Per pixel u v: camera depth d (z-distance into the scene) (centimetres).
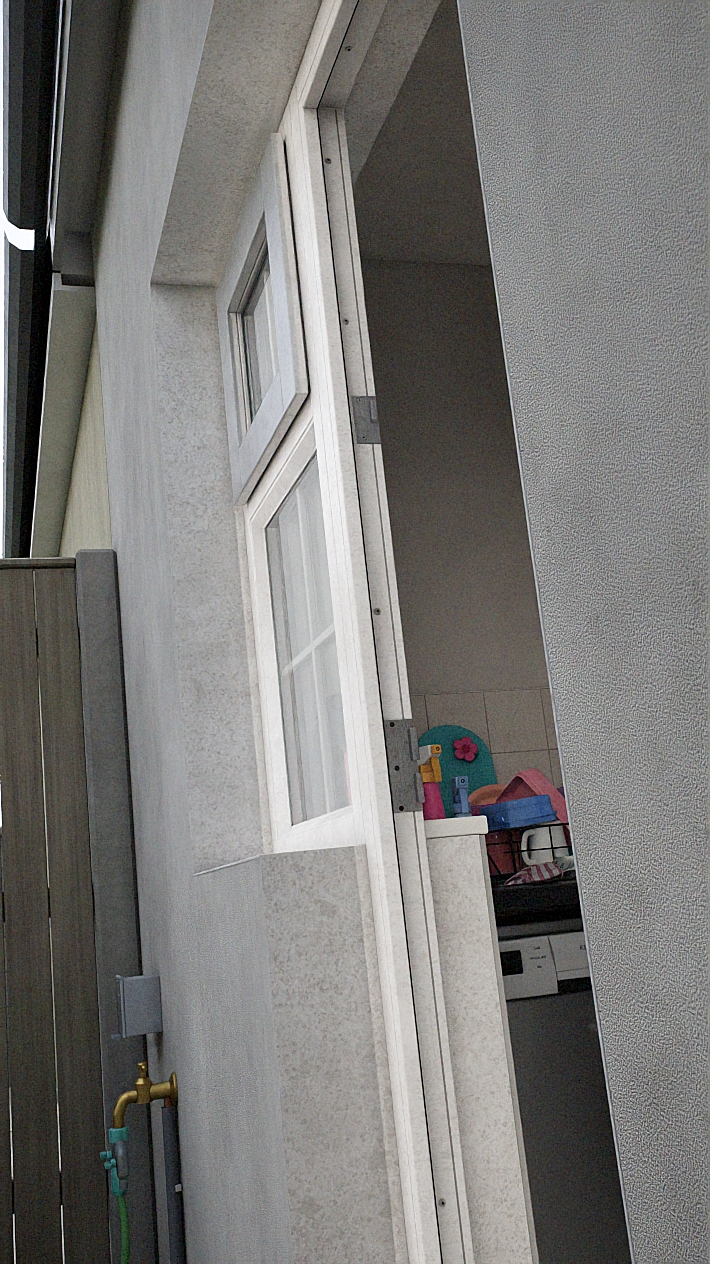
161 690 233.8
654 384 59.6
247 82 174.9
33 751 287.5
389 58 173.1
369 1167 147.2
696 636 56.9
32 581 296.8
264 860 152.2
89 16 252.9
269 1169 153.7
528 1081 215.3
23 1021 273.4
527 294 72.9
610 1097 66.7
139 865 280.1
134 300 249.5
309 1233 143.6
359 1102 148.6
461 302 322.4
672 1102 60.7
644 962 62.7
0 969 274.7
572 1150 214.6
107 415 310.5
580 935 224.5
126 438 272.9
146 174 225.1
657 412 59.4
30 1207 265.4
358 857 155.6
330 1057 148.9
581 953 222.4
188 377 224.8
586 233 65.7
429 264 322.3
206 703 211.5
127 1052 275.9
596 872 67.2
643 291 60.3
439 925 156.5
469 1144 151.2
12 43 259.8
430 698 293.0
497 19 75.6
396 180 284.2
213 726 210.9
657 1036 61.8
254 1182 163.2
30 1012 274.3
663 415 58.9
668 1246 61.7
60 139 277.4
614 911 65.5
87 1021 277.1
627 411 62.2
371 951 153.3
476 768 288.9
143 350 239.4
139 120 231.0
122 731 292.1
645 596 61.1
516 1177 151.8
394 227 304.0
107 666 294.8
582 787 68.4
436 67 247.1
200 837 205.8
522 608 306.4
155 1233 269.5
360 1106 148.5
